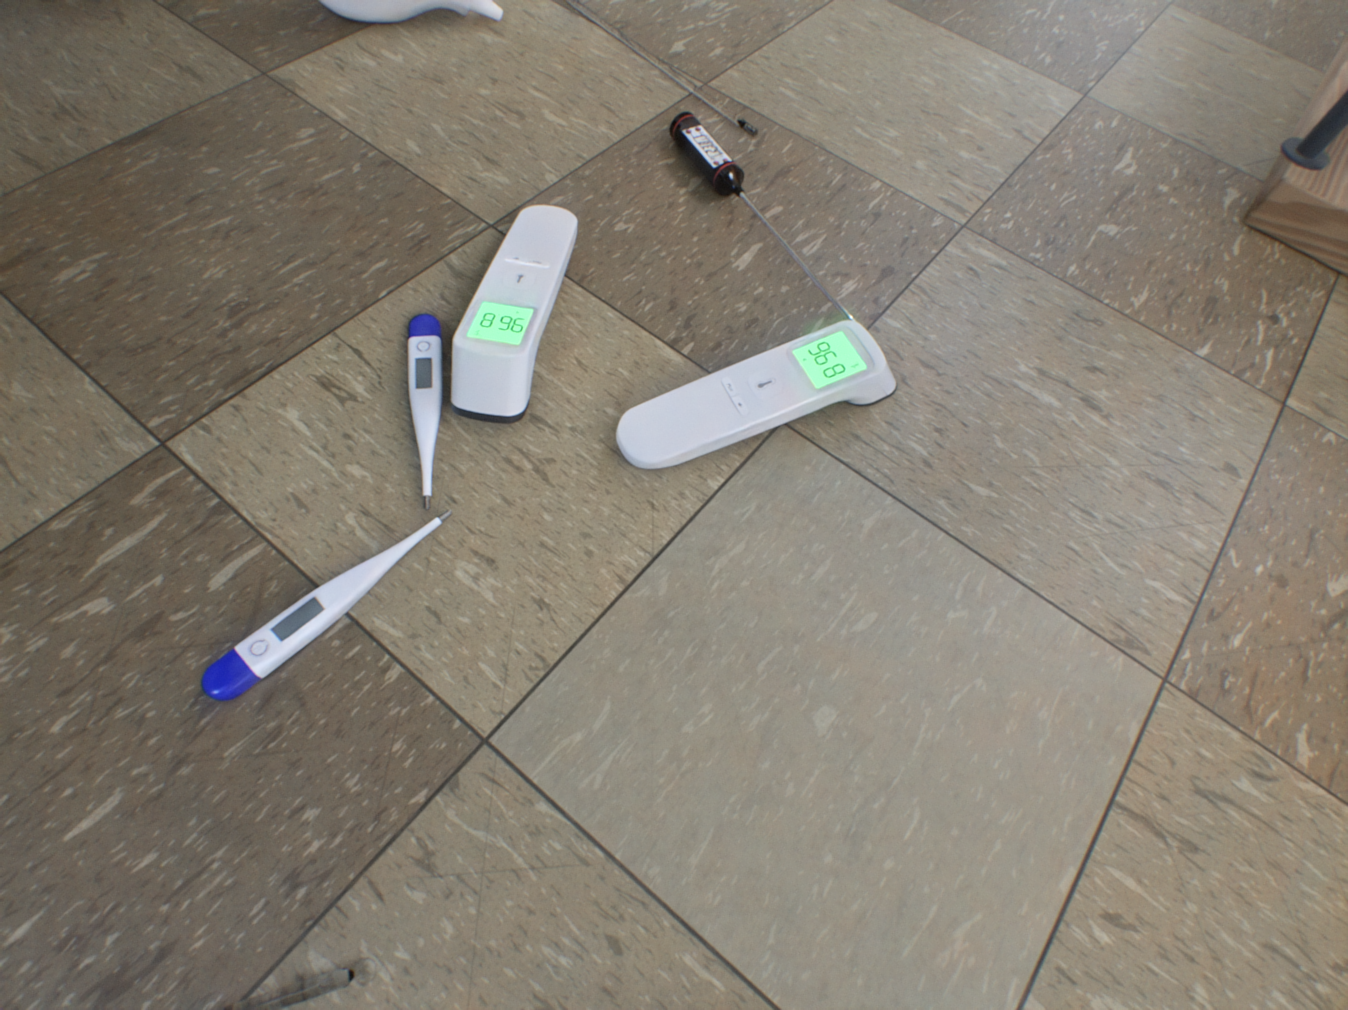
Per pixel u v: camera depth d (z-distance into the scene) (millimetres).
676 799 305
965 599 363
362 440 378
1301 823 323
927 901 294
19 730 296
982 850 306
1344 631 373
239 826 286
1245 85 636
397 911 277
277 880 278
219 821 286
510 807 298
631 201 487
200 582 333
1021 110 583
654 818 301
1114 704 343
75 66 508
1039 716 337
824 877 295
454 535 356
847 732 325
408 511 360
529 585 346
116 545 338
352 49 544
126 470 357
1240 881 308
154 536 342
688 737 318
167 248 431
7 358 383
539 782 304
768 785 311
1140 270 499
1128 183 547
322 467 368
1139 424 430
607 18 596
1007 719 335
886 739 325
